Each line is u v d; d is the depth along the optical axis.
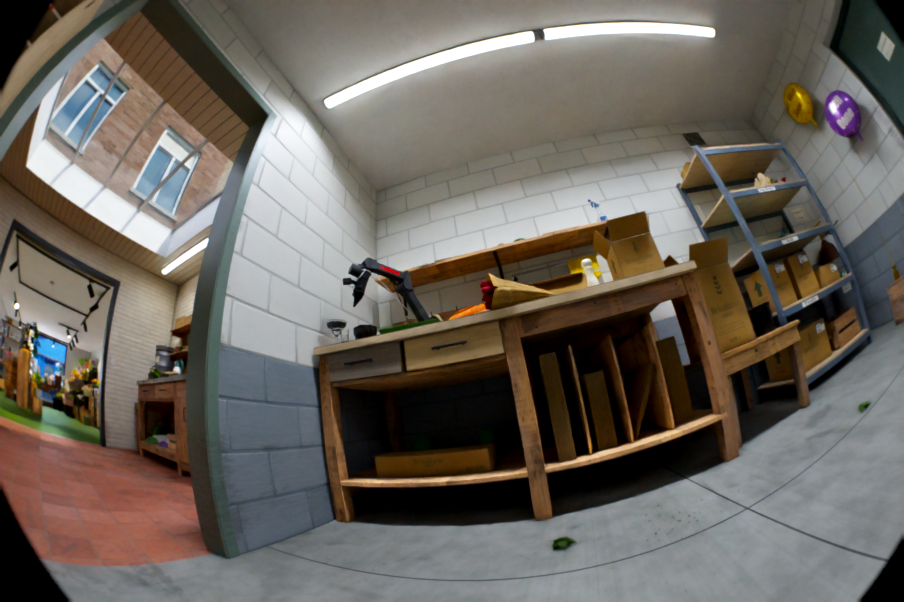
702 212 1.927
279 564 0.604
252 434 0.918
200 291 0.941
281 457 1.015
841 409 0.508
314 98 1.720
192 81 1.194
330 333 1.643
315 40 1.321
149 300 2.832
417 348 1.322
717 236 1.834
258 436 0.943
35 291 1.532
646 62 1.674
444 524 1.076
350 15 1.233
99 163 1.914
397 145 2.311
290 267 1.420
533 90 1.968
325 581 0.553
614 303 1.190
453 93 1.932
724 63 1.508
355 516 1.219
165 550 0.404
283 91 1.481
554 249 2.080
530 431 1.099
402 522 1.132
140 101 2.459
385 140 2.237
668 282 1.152
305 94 1.667
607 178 2.234
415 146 2.357
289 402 1.180
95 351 4.681
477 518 1.108
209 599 0.281
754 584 0.178
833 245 1.261
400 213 2.610
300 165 1.632
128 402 2.110
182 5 0.547
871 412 0.300
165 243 2.789
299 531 0.912
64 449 0.680
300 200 1.595
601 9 1.305
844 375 0.743
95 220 1.685
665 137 2.233
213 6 0.752
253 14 0.995
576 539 0.719
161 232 2.726
